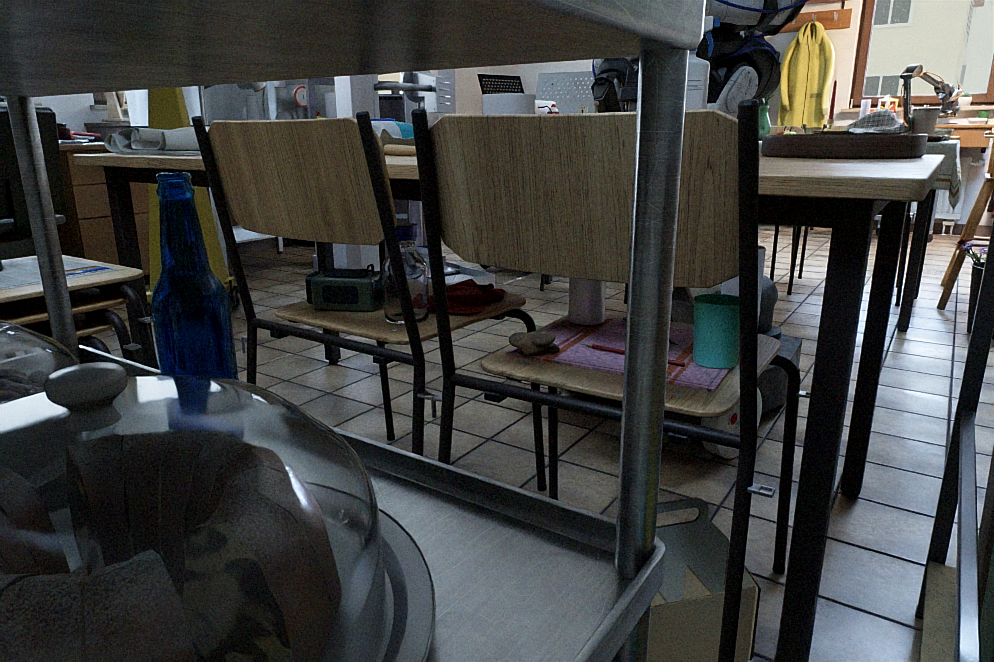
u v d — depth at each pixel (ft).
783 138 4.061
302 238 3.795
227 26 0.848
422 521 1.594
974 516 2.437
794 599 3.089
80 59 1.217
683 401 2.940
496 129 2.687
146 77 1.616
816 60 17.743
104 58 1.202
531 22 0.829
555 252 2.777
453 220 3.046
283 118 13.169
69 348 2.660
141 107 11.627
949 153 8.107
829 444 2.843
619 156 2.465
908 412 6.451
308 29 0.876
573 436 5.969
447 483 1.733
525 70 22.876
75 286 3.958
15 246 10.829
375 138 3.260
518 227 2.827
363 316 4.323
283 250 15.468
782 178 2.553
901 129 8.725
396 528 1.474
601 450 5.705
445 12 0.757
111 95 12.726
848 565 4.183
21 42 0.987
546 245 2.786
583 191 2.593
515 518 1.605
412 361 3.708
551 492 4.854
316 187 3.560
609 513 4.763
